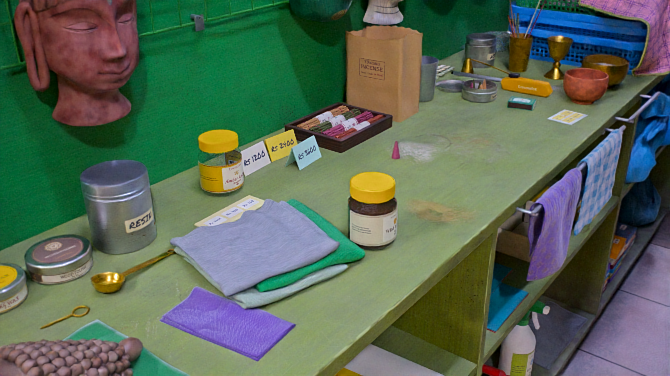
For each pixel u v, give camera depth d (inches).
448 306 42.43
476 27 72.36
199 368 26.53
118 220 33.46
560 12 63.19
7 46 32.40
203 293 30.61
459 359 43.09
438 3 64.45
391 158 45.15
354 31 51.64
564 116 52.06
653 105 65.57
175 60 40.82
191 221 37.45
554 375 61.83
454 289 41.61
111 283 31.80
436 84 59.02
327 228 34.89
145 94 39.71
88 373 23.23
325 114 50.25
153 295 31.06
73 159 36.99
